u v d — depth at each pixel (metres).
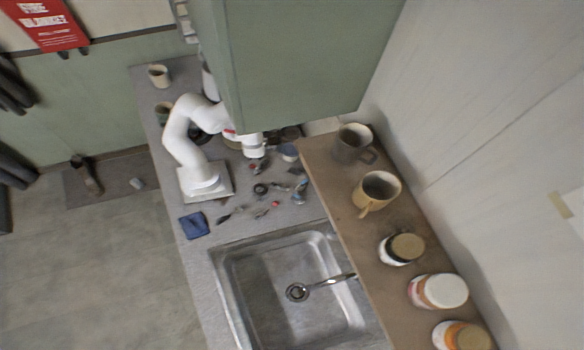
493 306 0.698
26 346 1.942
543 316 0.572
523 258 0.575
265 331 1.386
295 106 0.875
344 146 0.784
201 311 1.251
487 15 0.475
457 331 0.639
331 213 0.822
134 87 1.650
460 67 0.564
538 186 0.498
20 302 2.032
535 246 0.541
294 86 0.792
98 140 2.230
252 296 1.440
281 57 0.685
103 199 2.332
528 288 0.584
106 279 2.119
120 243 2.218
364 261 0.778
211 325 1.233
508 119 0.505
